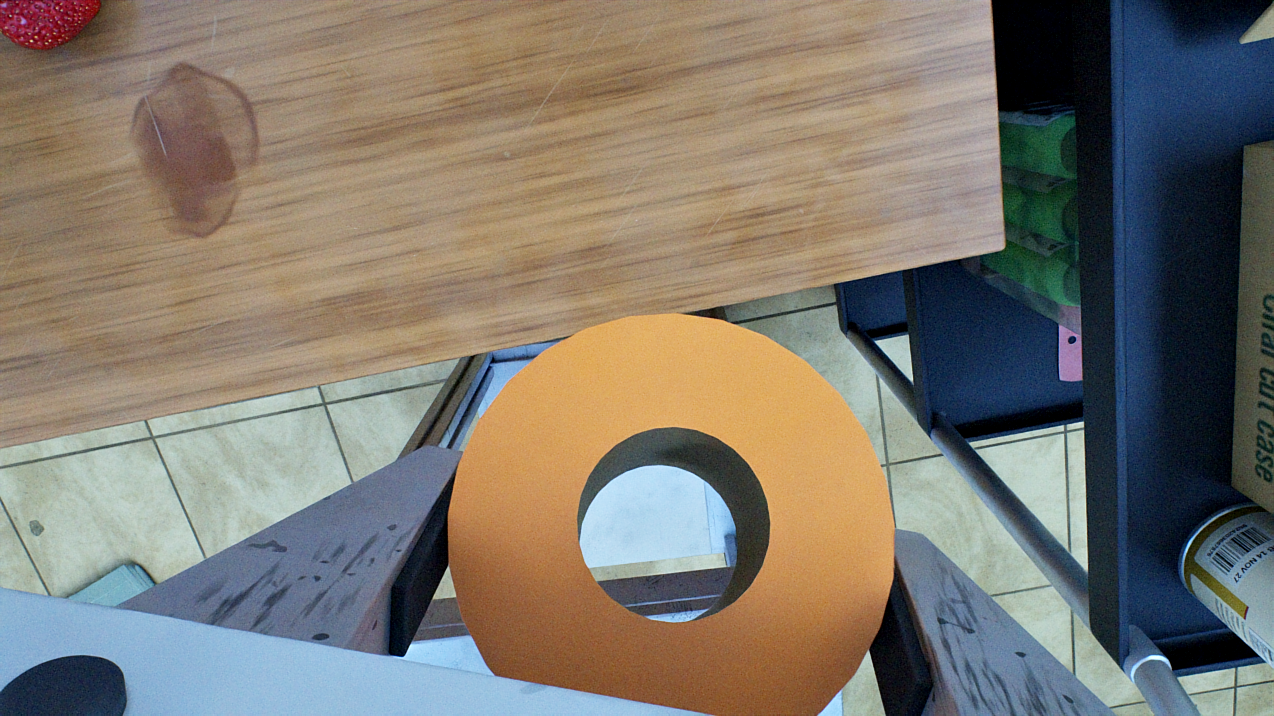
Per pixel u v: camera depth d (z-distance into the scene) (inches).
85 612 2.05
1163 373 18.33
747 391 4.58
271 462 55.63
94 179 15.61
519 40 14.86
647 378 4.57
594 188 15.74
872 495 4.43
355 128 15.34
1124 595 19.22
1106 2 15.17
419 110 15.24
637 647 4.12
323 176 15.62
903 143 15.50
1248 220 16.99
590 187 15.73
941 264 31.47
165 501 56.54
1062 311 32.04
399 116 15.28
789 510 4.38
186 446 55.20
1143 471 19.12
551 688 2.06
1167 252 17.43
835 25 14.82
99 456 55.39
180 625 2.06
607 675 4.07
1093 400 18.64
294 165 15.55
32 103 15.15
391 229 15.96
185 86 15.07
